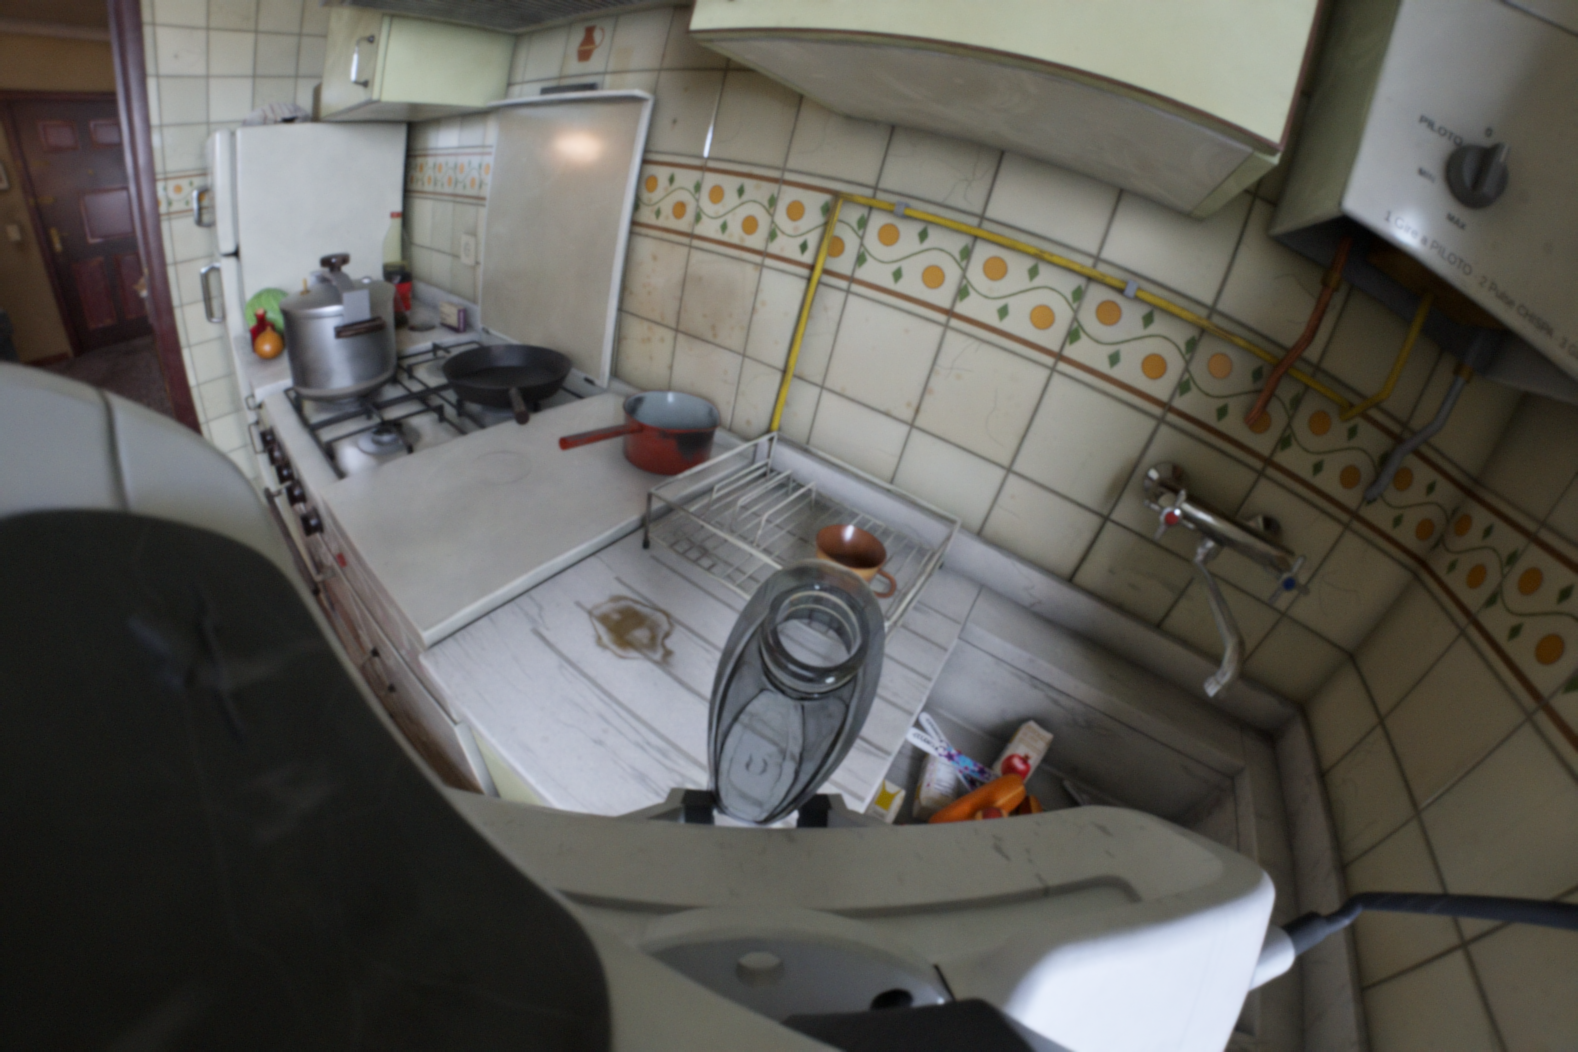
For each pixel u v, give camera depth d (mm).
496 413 863
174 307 895
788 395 814
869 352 721
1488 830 187
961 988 54
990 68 279
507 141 871
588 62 731
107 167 1443
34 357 1448
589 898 74
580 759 391
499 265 1006
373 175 1021
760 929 54
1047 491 671
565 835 94
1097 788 659
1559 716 165
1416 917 209
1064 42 232
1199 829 548
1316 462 472
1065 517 670
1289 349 450
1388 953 213
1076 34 226
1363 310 380
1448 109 152
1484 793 208
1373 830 319
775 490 831
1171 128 250
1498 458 311
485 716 393
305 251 959
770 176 680
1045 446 649
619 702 449
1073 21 222
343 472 618
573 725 415
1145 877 78
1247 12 165
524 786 485
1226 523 501
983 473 708
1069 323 577
